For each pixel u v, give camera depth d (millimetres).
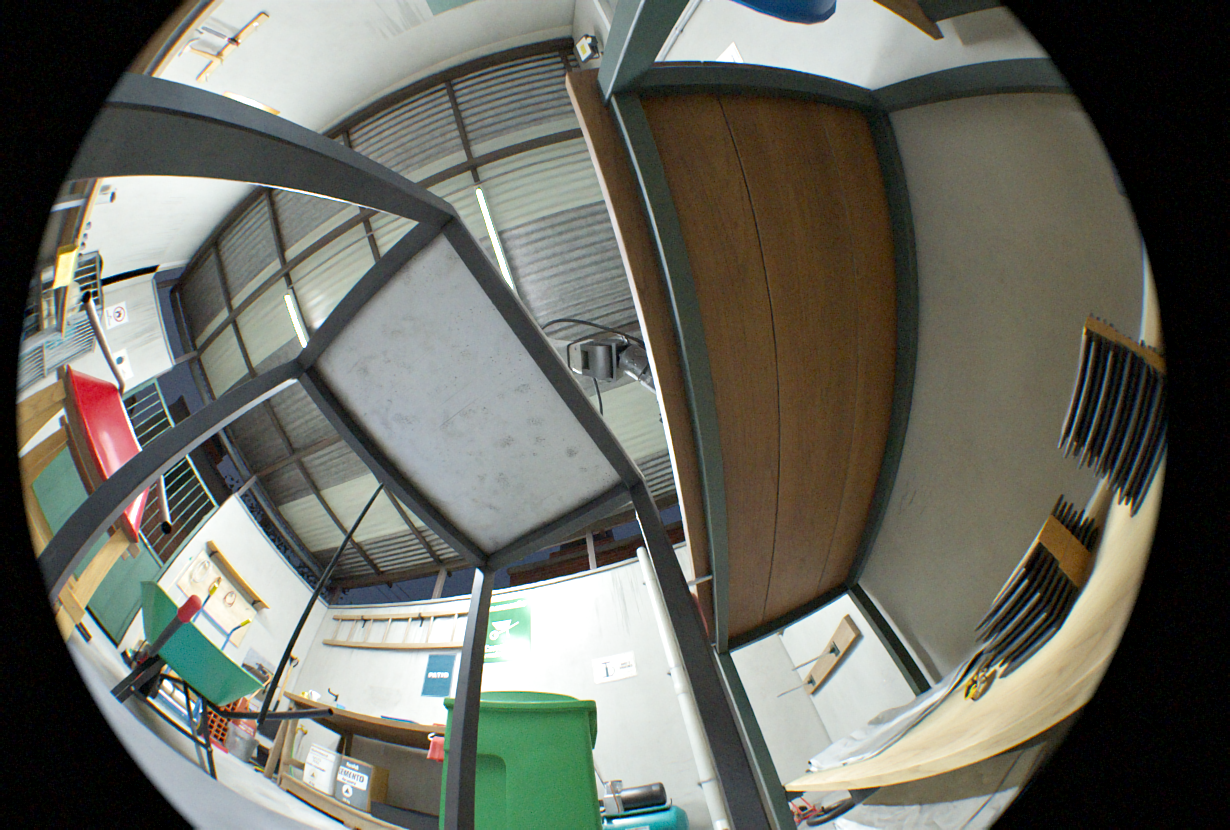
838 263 412
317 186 106
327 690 1690
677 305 382
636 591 2360
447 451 443
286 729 836
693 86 275
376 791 695
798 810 475
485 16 1033
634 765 1151
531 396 425
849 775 153
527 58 1647
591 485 489
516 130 1929
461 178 2019
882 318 456
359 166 124
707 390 430
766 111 311
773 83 261
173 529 2005
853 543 719
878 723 342
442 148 1885
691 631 249
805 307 437
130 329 791
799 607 809
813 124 316
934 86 126
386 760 1168
